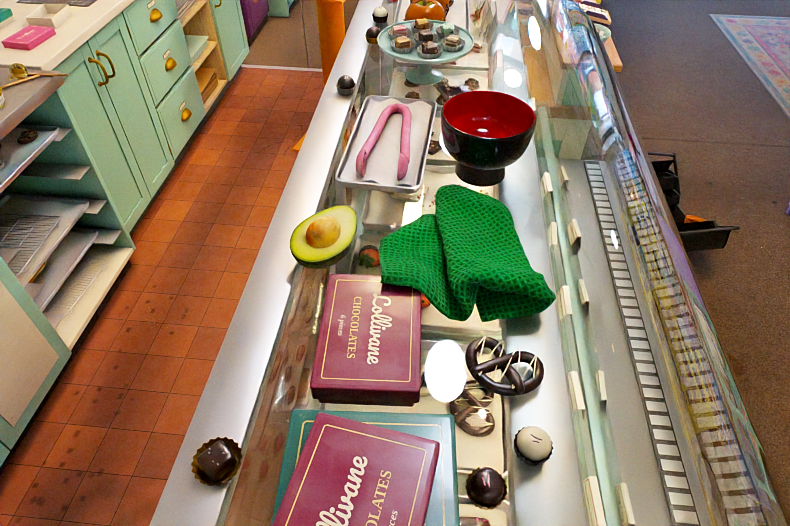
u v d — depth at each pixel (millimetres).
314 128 812
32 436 1818
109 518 1637
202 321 2166
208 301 2239
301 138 3078
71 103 1950
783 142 3117
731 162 2973
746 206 2707
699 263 2422
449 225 620
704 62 3827
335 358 483
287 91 3482
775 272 2388
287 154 2988
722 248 2492
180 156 2927
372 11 1132
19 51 1832
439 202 659
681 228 2333
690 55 3904
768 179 2867
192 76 2845
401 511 357
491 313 553
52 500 1672
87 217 2181
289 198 695
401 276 536
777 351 2091
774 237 2548
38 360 1753
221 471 431
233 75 3396
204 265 2384
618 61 1482
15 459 1762
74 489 1696
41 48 1850
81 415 1873
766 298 2281
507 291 536
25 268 1820
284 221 664
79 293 2103
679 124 3245
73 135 1893
